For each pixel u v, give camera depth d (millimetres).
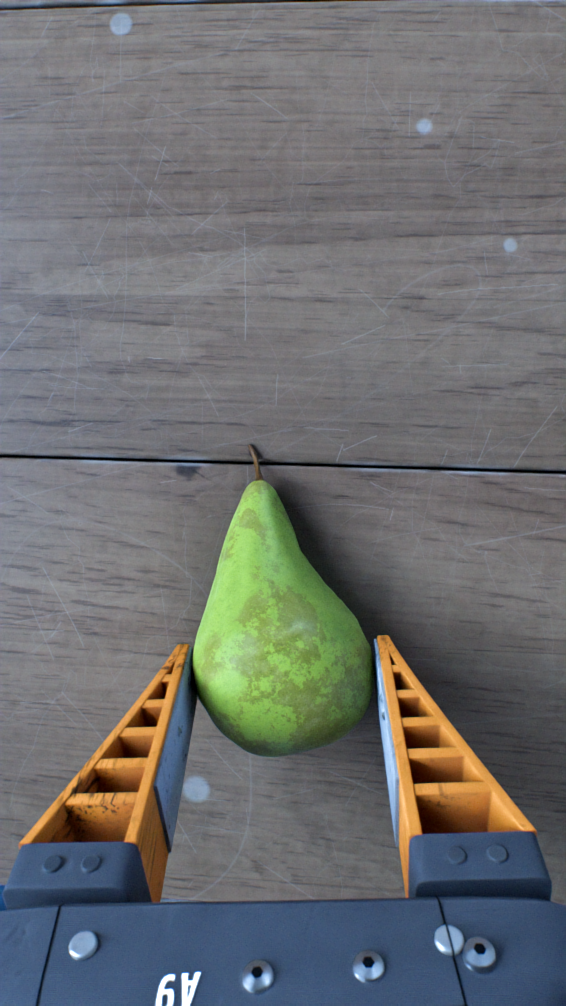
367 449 271
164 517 278
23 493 282
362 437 271
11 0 275
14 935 146
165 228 274
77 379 279
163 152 273
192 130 272
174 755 210
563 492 266
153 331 276
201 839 282
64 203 277
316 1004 128
